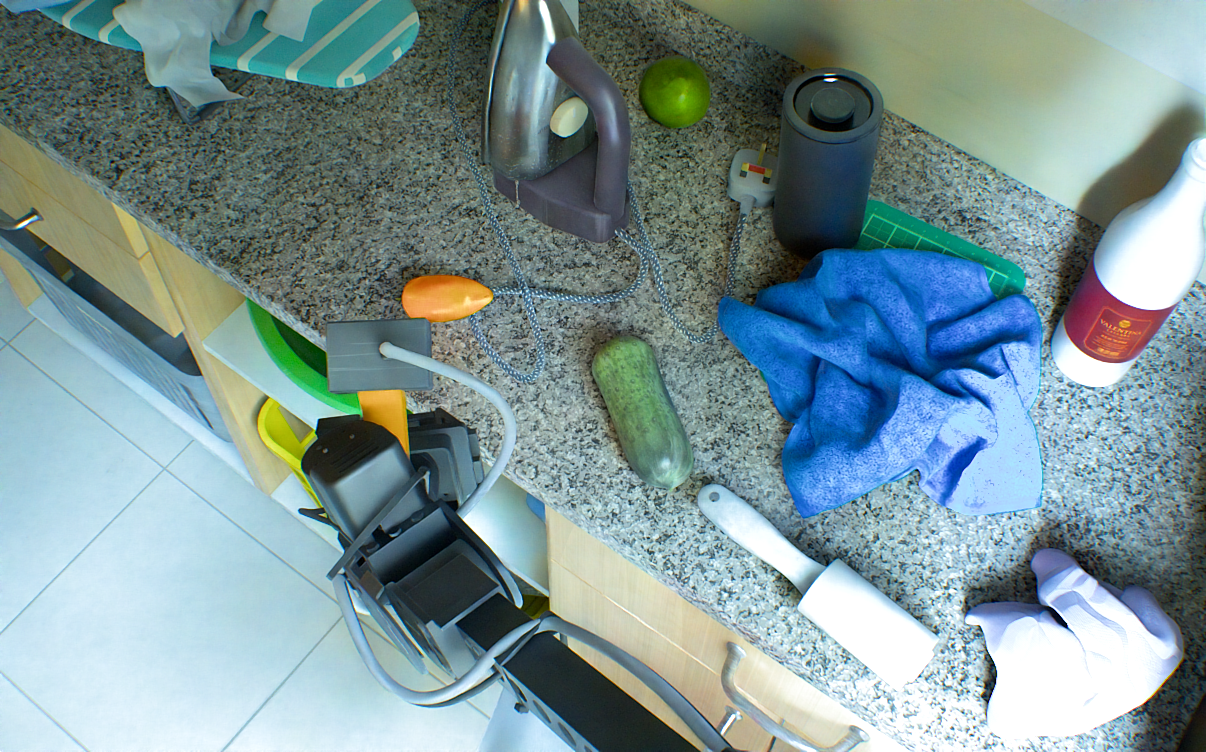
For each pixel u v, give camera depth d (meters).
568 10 1.271
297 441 1.859
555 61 1.090
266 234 1.225
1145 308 1.041
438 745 1.879
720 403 1.143
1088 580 0.979
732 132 1.303
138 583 1.993
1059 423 1.141
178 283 1.496
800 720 1.186
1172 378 1.168
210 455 2.110
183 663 1.930
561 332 1.176
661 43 1.364
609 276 1.209
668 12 1.321
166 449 2.113
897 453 1.077
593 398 1.142
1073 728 0.952
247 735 1.877
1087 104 1.092
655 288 1.203
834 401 1.109
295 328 1.198
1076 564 0.999
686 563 1.065
